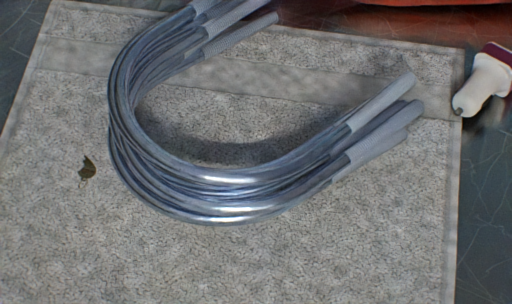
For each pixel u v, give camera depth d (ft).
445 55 2.710
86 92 2.603
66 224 2.381
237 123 2.562
